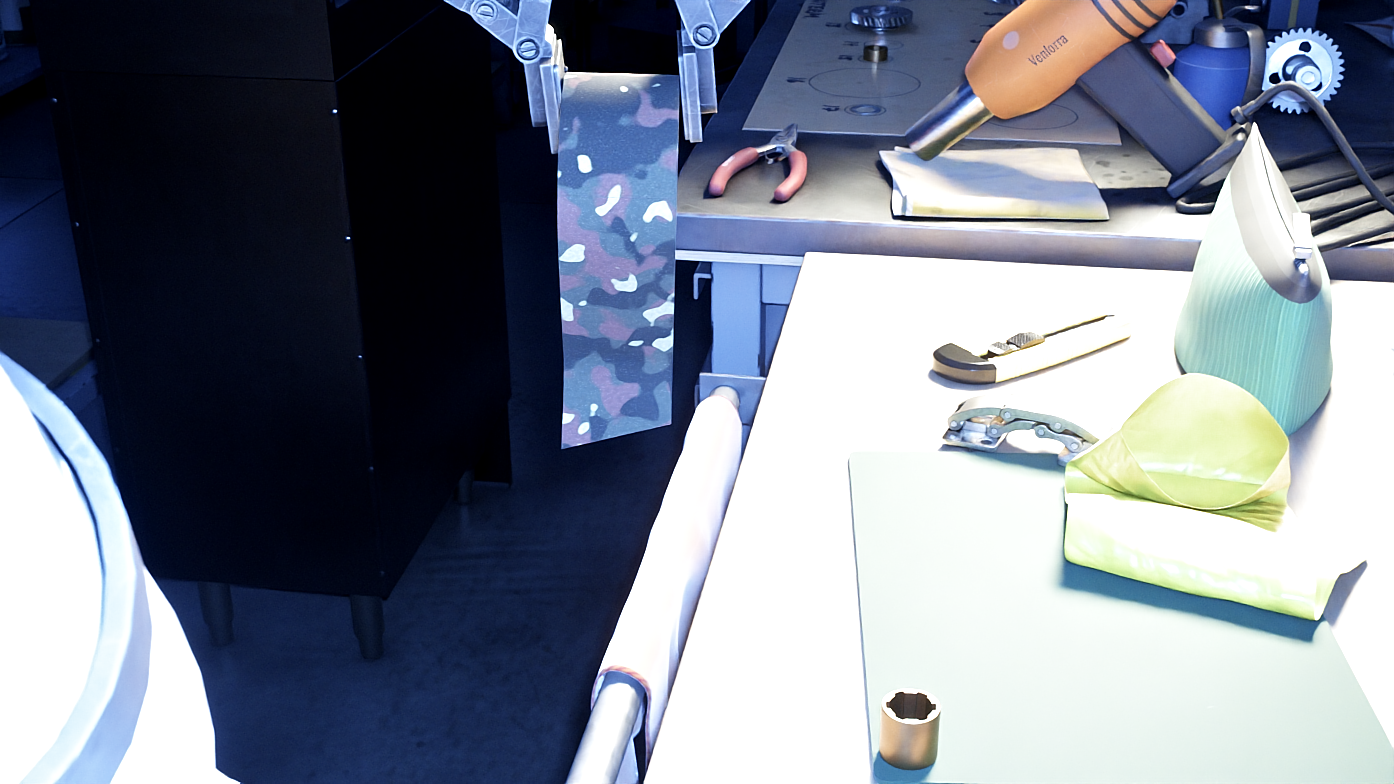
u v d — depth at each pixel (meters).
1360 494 0.915
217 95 1.894
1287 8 1.781
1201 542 0.821
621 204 0.640
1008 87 1.297
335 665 2.289
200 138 1.921
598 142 0.639
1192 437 0.908
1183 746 0.713
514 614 2.399
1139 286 1.191
